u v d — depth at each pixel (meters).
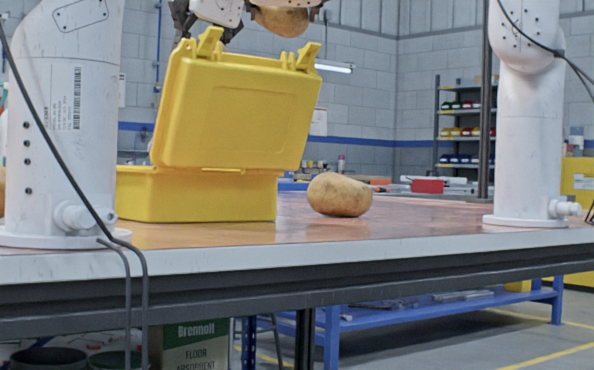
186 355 2.440
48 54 0.602
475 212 1.409
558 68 1.072
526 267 0.995
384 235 0.839
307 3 1.025
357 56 7.913
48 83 0.602
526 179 1.050
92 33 0.614
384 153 8.228
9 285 0.561
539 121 1.045
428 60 7.949
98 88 0.622
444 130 7.422
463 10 7.627
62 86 0.604
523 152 1.051
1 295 0.557
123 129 6.233
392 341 4.186
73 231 0.608
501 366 3.666
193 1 1.150
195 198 0.931
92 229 0.618
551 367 3.651
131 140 6.285
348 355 3.839
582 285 6.146
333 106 7.722
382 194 3.579
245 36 6.986
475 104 7.052
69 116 0.607
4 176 0.805
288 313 3.783
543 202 1.044
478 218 1.218
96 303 0.619
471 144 7.481
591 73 6.493
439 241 0.858
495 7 1.004
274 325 3.440
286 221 1.013
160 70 6.432
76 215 0.572
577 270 1.075
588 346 4.114
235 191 0.966
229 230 0.840
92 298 0.607
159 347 2.402
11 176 0.618
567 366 3.671
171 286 0.652
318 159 7.620
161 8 6.410
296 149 0.953
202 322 2.470
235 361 3.645
